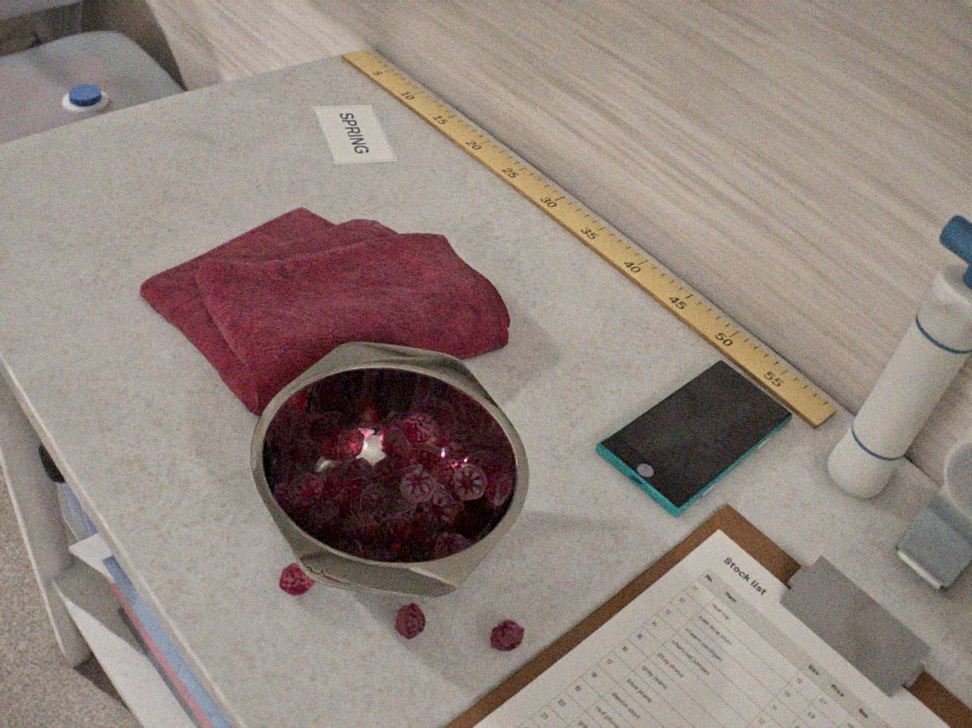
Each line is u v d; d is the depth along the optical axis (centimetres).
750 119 71.4
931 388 59.8
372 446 61.0
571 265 80.2
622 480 64.4
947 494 59.7
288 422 56.6
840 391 74.2
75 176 77.2
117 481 56.7
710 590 58.7
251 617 52.1
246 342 62.1
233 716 48.0
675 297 78.9
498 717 50.2
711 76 72.6
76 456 57.4
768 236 74.2
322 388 58.0
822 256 71.1
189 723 99.4
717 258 78.7
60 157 78.7
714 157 75.2
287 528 49.3
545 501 62.0
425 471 60.9
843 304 71.2
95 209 74.5
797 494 66.3
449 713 50.3
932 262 64.4
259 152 84.0
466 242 79.9
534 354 71.7
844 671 55.9
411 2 95.1
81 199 75.1
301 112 90.0
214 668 49.4
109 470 57.2
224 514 56.6
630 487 64.1
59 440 57.9
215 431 61.0
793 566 61.2
